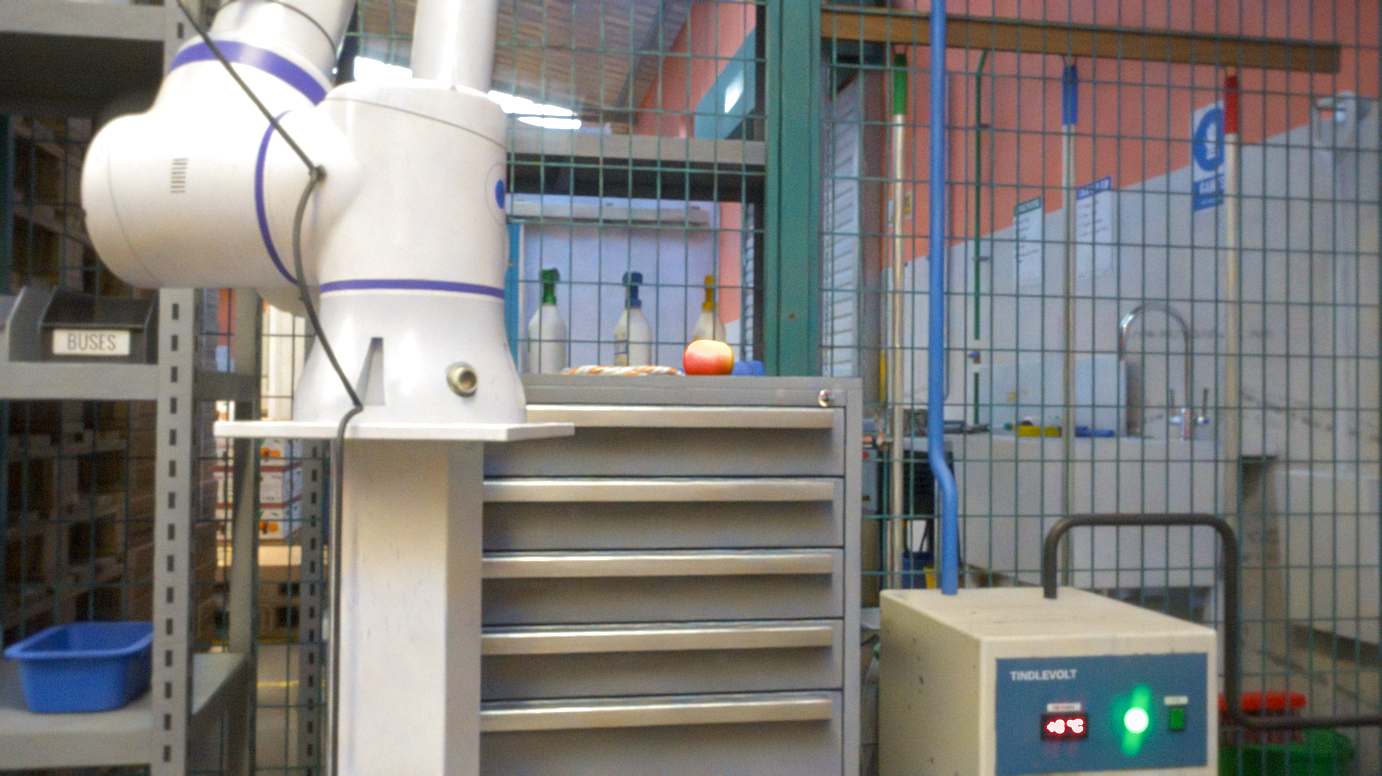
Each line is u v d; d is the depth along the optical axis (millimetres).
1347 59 2601
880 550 4417
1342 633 2508
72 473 2376
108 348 1449
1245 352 2933
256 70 1057
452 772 998
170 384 1422
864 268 5405
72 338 1442
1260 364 2876
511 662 1477
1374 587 2410
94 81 1734
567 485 1459
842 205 5933
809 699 1515
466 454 1029
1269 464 2839
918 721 1834
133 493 2966
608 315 9168
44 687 1464
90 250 2532
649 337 2306
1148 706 1649
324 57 1149
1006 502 2903
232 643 1853
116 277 2741
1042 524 2143
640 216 9124
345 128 975
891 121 5483
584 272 9141
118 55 1604
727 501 1529
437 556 979
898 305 2163
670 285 2026
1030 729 1617
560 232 9113
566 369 1653
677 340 9260
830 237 6128
